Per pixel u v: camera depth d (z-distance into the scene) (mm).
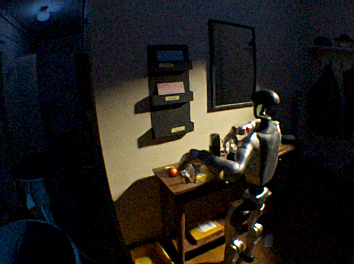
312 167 2276
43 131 3255
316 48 1817
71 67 4952
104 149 1195
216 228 1461
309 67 1993
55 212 1337
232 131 1222
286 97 1842
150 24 1114
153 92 1244
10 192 2168
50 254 826
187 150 1470
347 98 1604
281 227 1638
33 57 2807
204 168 1299
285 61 1745
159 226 1546
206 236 1386
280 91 1773
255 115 946
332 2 1406
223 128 1570
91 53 1030
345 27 1409
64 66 4856
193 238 1397
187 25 1219
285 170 2215
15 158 2366
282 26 1625
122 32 1057
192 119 1422
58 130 2646
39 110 3102
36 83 2975
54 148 2662
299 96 1892
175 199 1112
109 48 1052
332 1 1412
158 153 1371
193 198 1180
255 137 866
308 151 2167
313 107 1993
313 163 1875
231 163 769
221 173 1223
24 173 1495
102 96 1111
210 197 1711
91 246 1525
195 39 1272
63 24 3437
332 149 1961
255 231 1210
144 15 1080
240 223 1058
